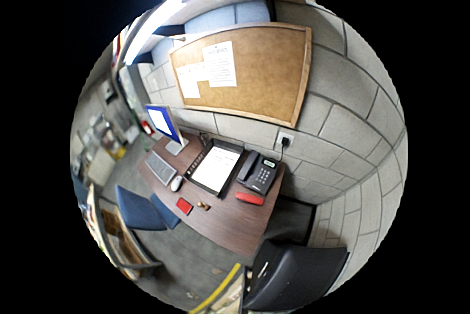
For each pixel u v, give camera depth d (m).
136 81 0.517
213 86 0.437
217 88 0.440
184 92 0.533
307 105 0.334
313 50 0.159
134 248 0.379
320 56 0.162
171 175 0.604
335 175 0.501
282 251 0.267
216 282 0.469
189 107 0.616
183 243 0.810
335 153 0.404
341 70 0.148
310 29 0.088
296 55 0.201
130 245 0.362
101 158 1.064
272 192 0.525
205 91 0.479
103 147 1.162
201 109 0.587
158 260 0.530
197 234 0.911
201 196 0.532
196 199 0.520
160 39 0.213
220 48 0.270
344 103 0.227
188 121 0.789
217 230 0.412
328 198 0.733
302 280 0.110
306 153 0.516
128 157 1.791
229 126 0.637
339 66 0.142
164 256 0.613
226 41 0.239
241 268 0.629
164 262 0.541
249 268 0.624
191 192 0.547
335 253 0.148
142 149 1.918
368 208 0.193
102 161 1.106
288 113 0.392
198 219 0.448
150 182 0.584
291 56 0.212
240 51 0.264
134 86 0.526
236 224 0.431
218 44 0.255
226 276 0.547
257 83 0.351
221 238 0.385
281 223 0.954
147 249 0.596
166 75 0.474
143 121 1.234
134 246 0.414
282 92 0.336
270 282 0.151
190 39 0.237
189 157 0.715
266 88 0.353
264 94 0.377
